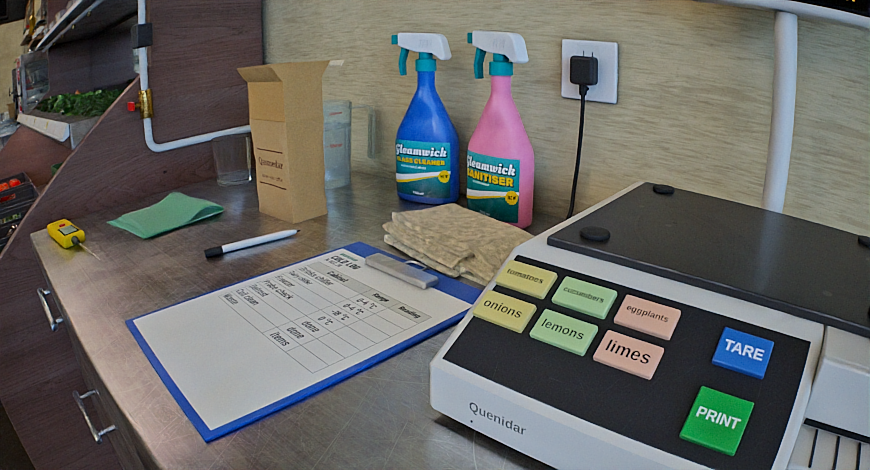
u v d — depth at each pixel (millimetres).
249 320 496
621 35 638
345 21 973
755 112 547
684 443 255
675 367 290
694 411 262
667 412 273
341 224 765
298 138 742
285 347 452
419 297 542
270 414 370
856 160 466
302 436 349
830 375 233
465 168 885
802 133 510
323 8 1004
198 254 664
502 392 324
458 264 595
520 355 338
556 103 738
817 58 466
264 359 433
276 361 431
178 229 760
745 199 588
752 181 575
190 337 462
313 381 406
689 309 314
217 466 313
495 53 679
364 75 980
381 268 600
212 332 472
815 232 408
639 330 317
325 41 1027
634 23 620
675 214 453
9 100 5496
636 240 393
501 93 693
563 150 754
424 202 848
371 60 957
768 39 504
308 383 403
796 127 514
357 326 488
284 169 749
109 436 903
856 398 221
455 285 568
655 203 484
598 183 731
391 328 485
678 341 301
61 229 714
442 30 831
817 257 352
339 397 393
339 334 474
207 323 488
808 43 468
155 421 350
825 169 500
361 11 937
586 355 320
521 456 330
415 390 403
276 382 403
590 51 667
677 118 623
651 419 274
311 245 690
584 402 298
